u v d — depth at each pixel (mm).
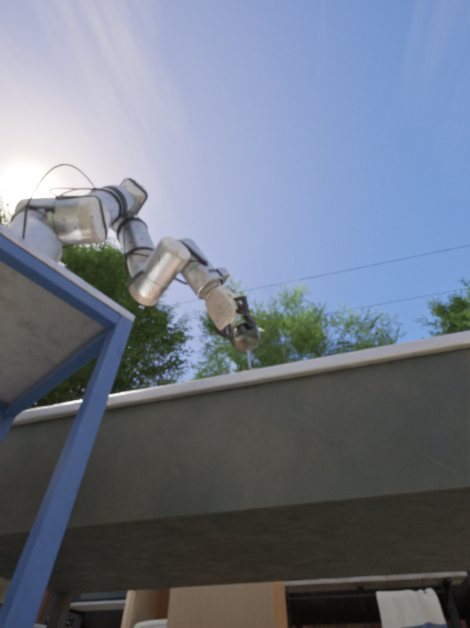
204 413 729
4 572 887
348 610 2282
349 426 621
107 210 917
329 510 572
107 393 488
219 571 888
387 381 663
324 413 653
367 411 632
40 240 738
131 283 1032
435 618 1827
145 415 770
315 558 796
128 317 596
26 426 850
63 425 817
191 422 722
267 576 932
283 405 690
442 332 12241
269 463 613
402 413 611
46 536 348
